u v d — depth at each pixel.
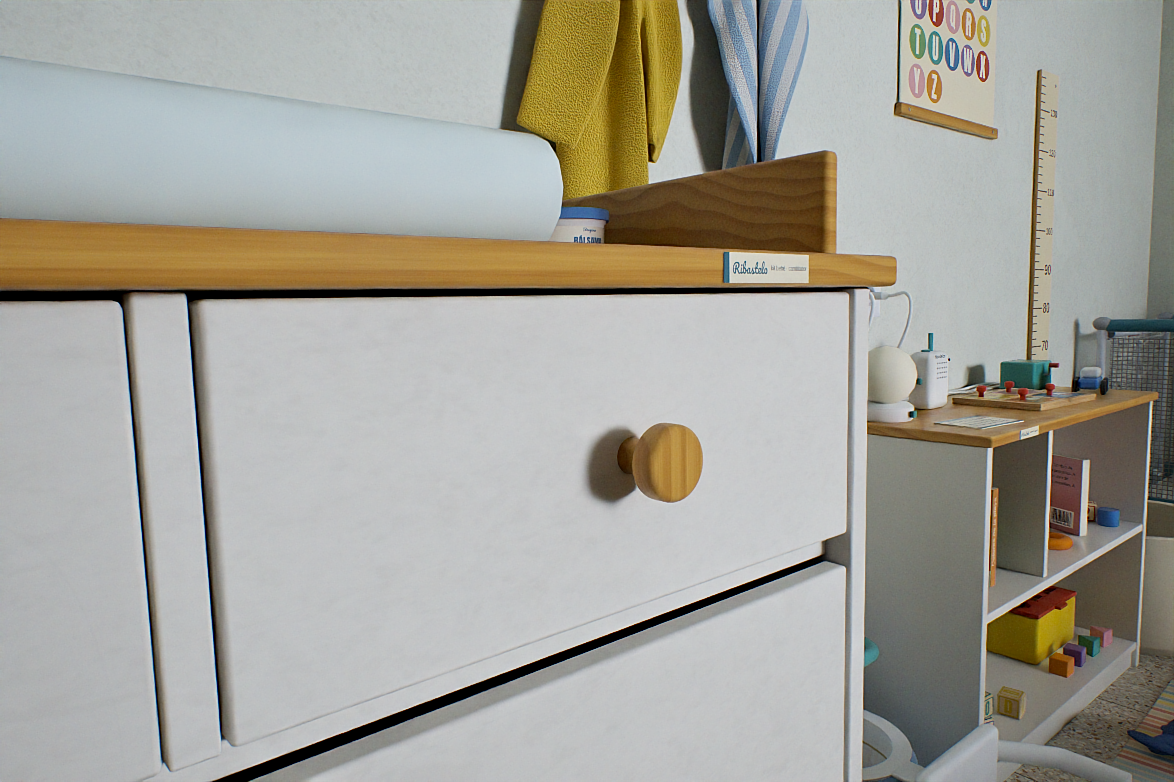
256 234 0.265
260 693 0.293
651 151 1.089
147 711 0.269
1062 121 2.132
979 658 1.257
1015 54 1.925
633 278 0.374
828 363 0.511
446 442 0.335
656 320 0.410
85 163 0.274
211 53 0.790
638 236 0.690
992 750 1.090
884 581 1.373
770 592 0.494
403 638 0.329
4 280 0.223
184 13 0.773
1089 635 1.812
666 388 0.418
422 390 0.327
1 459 0.238
